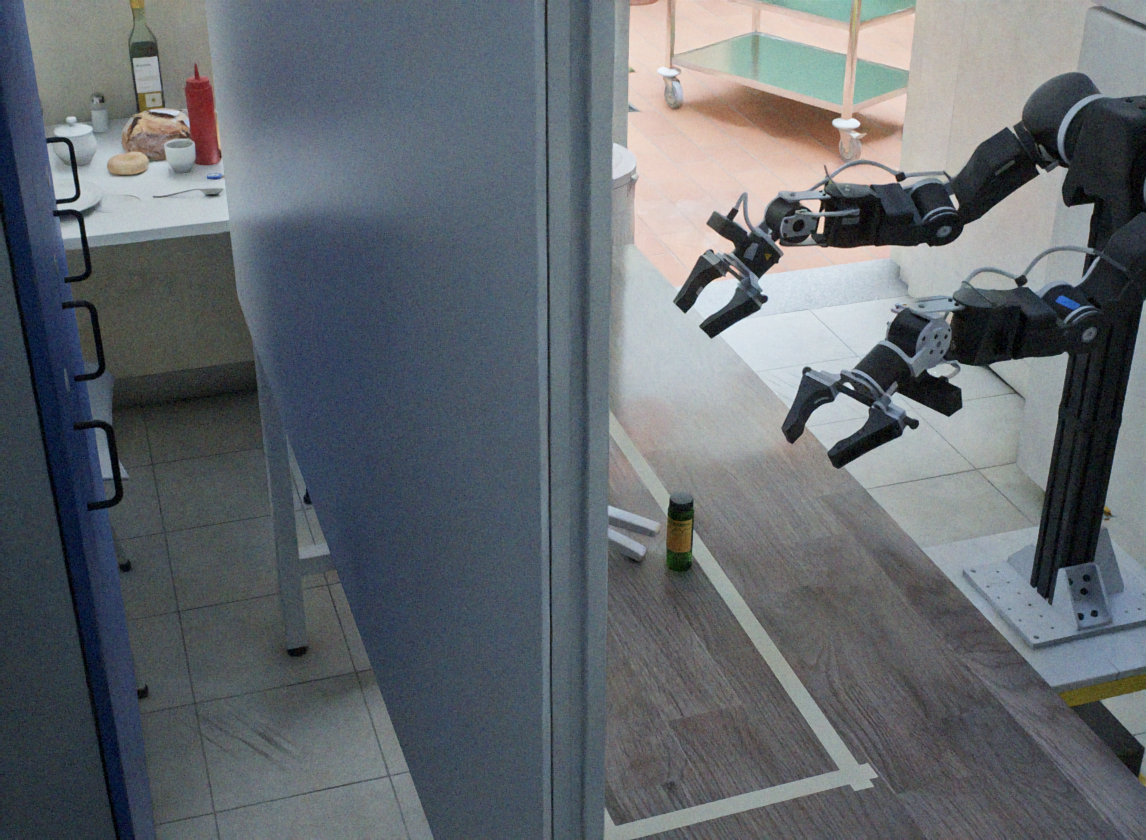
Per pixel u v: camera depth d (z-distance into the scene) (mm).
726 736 1743
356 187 1454
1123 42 3008
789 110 5916
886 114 5875
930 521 3479
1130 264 1933
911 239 2262
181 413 3906
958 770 1695
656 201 5124
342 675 3018
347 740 2855
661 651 1875
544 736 1092
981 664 1853
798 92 5503
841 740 1737
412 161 1205
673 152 5523
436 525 1339
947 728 1754
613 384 2457
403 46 1173
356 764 2800
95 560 1652
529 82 880
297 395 2133
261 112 2030
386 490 1557
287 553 2951
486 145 989
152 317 3847
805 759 1711
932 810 1643
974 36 3951
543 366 954
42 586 1400
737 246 2232
